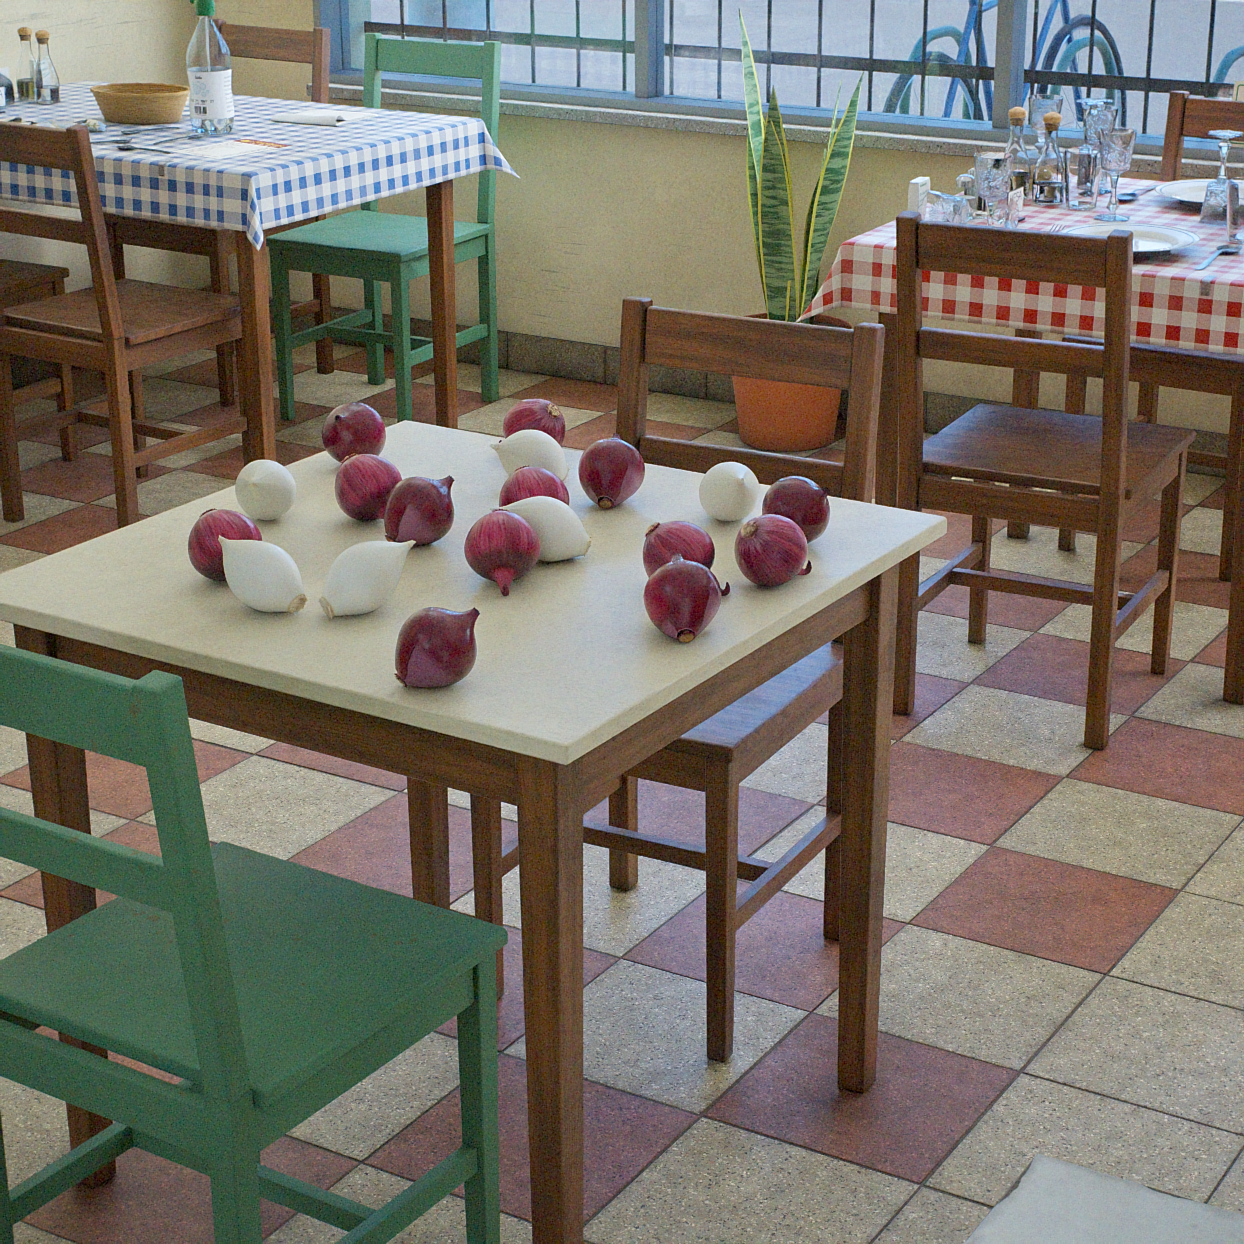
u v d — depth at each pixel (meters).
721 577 2.722
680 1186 2.949
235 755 4.160
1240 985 3.399
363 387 6.373
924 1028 3.295
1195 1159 2.997
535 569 2.750
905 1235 2.853
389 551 2.607
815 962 3.466
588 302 6.351
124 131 5.487
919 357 4.071
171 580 2.723
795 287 5.714
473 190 6.431
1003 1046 3.250
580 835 2.420
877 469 4.551
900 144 5.712
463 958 2.541
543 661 2.488
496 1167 2.691
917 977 3.425
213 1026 2.238
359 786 4.037
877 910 3.066
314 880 2.704
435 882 3.440
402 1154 3.017
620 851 3.656
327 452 3.182
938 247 3.962
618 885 3.678
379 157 5.388
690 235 6.134
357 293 6.732
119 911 2.639
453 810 3.947
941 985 3.404
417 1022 2.517
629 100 6.104
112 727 2.152
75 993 2.472
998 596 4.868
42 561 2.786
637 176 6.162
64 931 2.597
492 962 2.603
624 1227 2.871
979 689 4.413
